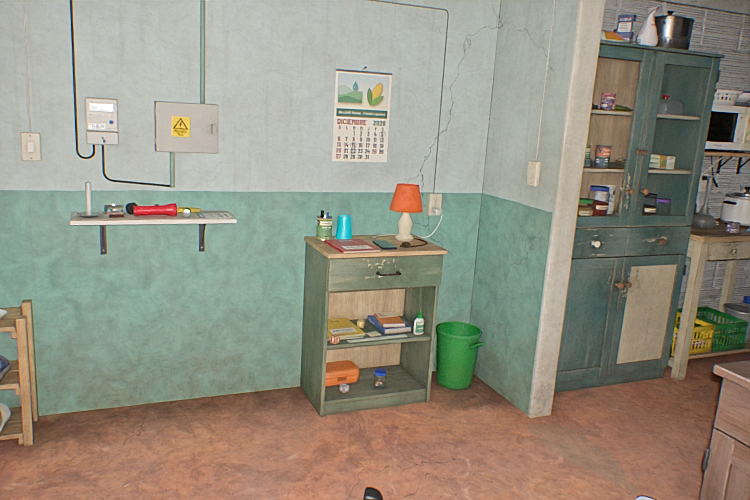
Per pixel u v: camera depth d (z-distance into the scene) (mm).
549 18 2957
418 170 3347
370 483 2548
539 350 3104
